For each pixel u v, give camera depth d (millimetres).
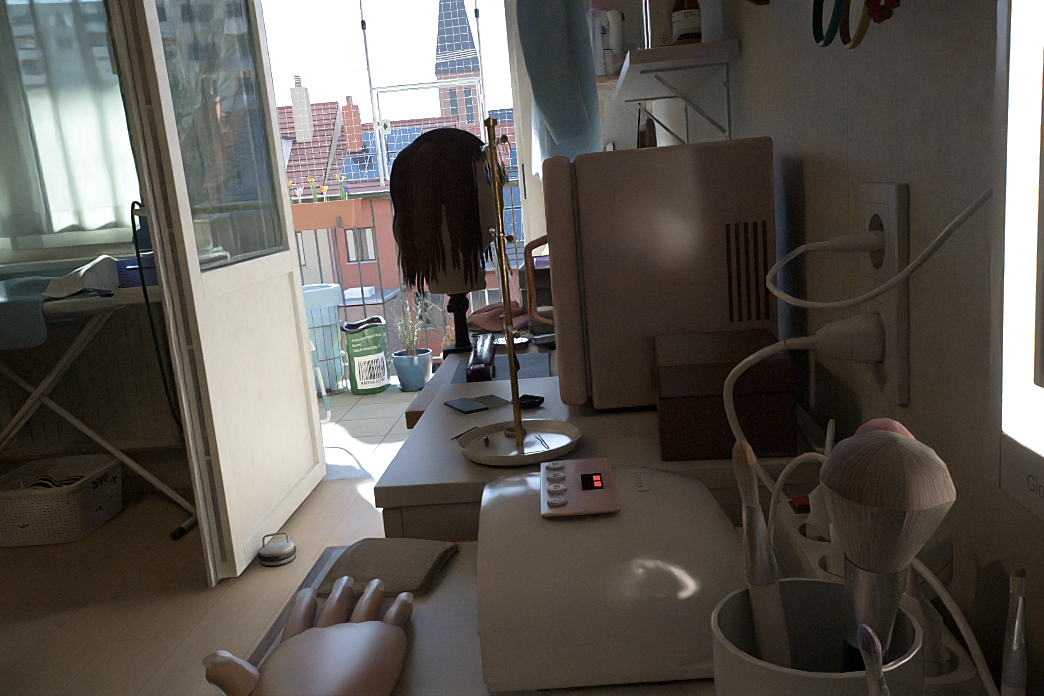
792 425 765
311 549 2751
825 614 408
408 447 899
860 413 757
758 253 910
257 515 2755
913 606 446
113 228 3300
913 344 619
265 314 2939
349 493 3229
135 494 3445
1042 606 464
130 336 3281
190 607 2434
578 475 621
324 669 503
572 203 913
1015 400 393
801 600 410
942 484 306
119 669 2145
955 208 533
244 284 2736
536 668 519
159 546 2893
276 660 529
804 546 591
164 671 2114
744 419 769
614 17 2924
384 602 656
